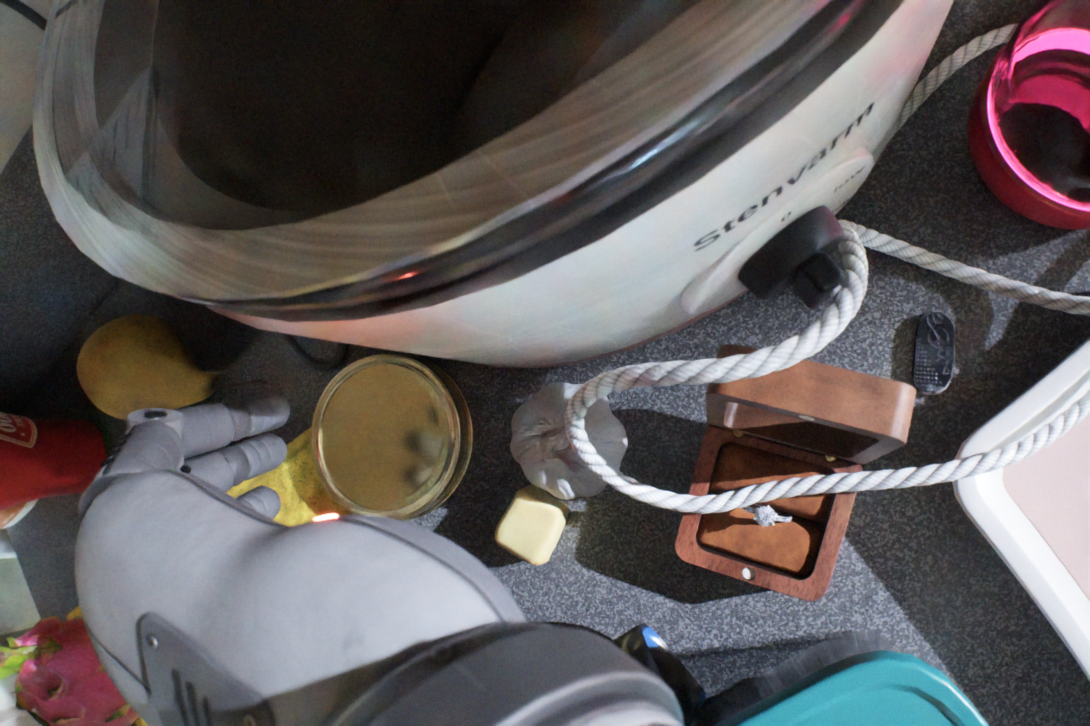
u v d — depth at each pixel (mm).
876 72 108
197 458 198
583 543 268
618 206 114
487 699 66
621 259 122
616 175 98
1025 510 208
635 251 121
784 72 94
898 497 227
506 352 191
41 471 323
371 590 86
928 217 229
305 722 81
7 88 250
